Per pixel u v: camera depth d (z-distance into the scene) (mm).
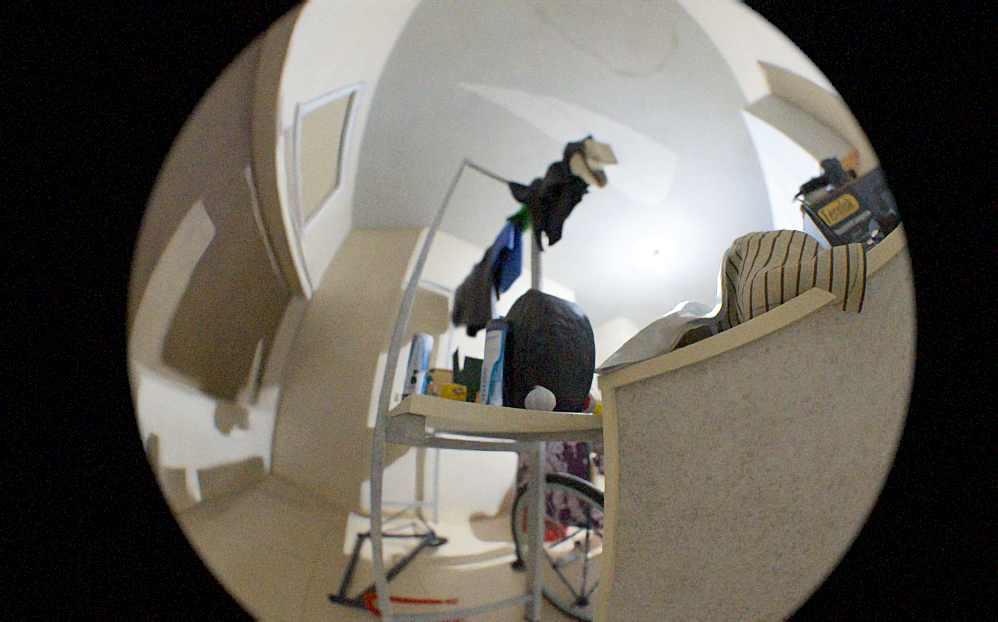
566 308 489
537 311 502
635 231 2282
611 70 860
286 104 304
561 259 2791
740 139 978
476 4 404
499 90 1089
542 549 506
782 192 810
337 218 1685
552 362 410
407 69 818
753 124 582
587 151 770
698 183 1570
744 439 143
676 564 131
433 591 481
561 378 414
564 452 813
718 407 180
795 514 56
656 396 251
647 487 214
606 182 791
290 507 661
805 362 106
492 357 510
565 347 425
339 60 357
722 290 264
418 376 644
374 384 1506
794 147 355
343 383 1482
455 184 887
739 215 1729
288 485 925
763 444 123
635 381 279
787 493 76
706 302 3405
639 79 870
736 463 140
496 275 1580
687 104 925
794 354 119
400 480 1329
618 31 541
